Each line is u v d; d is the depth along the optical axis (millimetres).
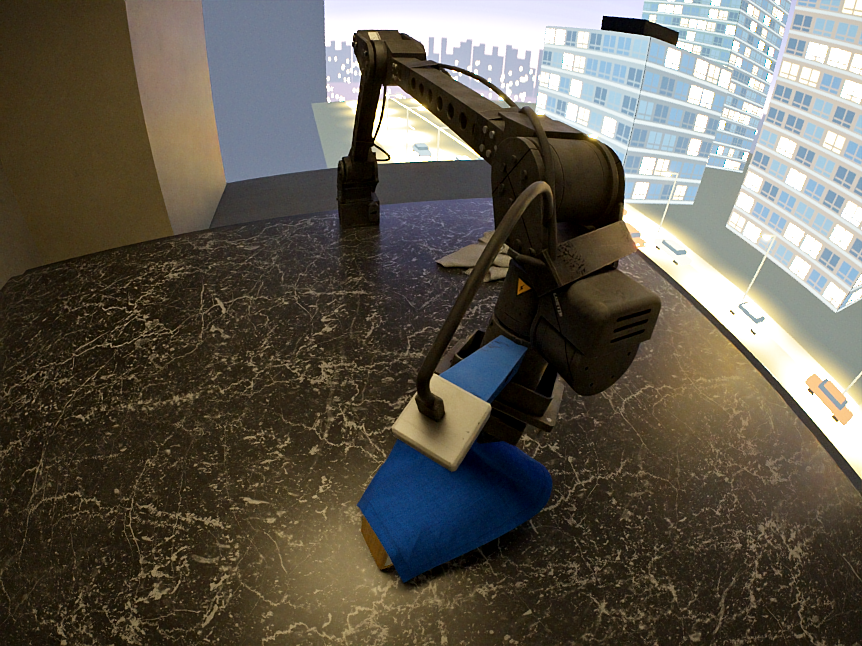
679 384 577
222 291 740
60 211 1479
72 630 247
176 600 308
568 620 316
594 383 228
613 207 240
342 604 334
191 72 2079
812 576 289
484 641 305
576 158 212
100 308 686
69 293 726
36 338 601
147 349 603
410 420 183
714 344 658
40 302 696
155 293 731
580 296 202
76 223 1554
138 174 1545
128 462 432
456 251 875
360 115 673
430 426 180
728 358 626
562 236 241
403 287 764
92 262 835
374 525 335
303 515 411
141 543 350
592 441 499
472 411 181
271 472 452
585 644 293
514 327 274
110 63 1173
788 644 235
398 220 992
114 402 507
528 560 374
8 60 939
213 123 2754
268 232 935
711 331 690
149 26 1316
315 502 426
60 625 246
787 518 363
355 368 597
